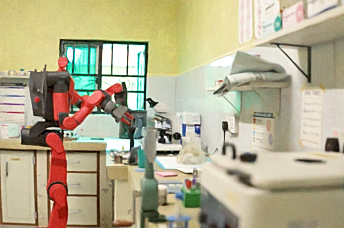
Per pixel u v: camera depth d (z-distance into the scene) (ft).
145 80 13.378
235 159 2.597
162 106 8.532
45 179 10.945
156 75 13.178
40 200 10.936
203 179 2.835
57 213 8.121
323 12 3.096
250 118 6.198
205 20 9.351
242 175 2.045
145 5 13.086
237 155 2.842
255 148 5.936
